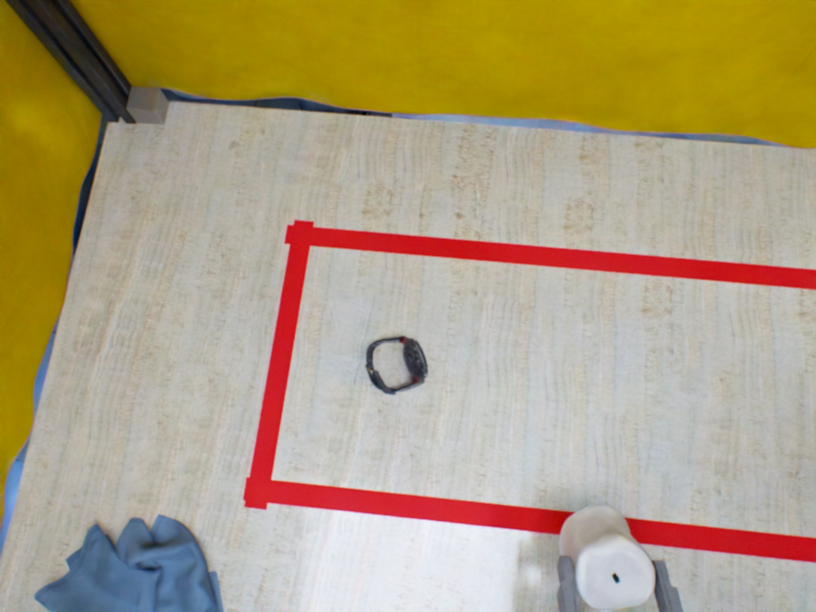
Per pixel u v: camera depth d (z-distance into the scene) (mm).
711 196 898
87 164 931
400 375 847
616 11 721
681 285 867
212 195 921
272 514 807
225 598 784
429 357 852
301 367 854
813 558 775
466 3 728
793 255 872
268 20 801
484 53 807
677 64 783
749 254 875
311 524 803
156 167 935
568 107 900
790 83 803
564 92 871
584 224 893
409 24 765
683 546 783
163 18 805
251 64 881
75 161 904
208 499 814
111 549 767
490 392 838
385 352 855
